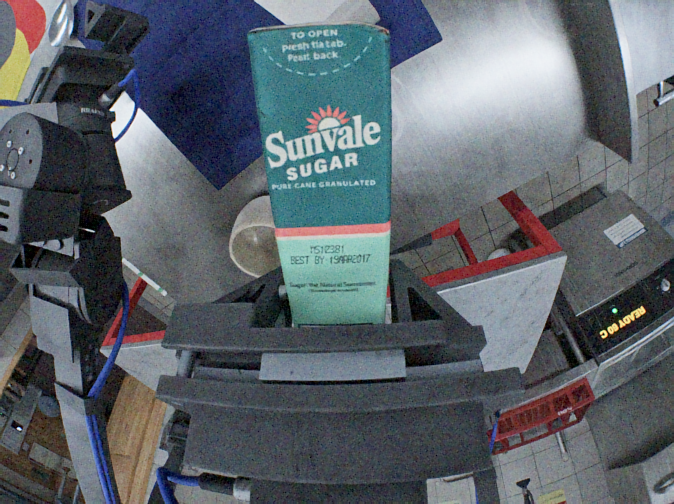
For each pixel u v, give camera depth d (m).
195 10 0.201
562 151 0.288
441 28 0.217
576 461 0.954
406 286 0.118
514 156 0.299
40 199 0.109
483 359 0.599
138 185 0.323
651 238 0.815
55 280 0.149
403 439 0.061
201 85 0.251
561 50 0.210
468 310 0.475
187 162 0.308
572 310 0.943
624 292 0.807
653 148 0.993
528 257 0.427
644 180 1.133
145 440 1.362
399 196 0.340
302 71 0.068
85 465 0.175
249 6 0.204
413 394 0.065
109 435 1.696
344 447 0.062
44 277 0.146
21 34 0.163
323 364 0.076
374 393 0.067
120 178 0.185
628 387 0.936
